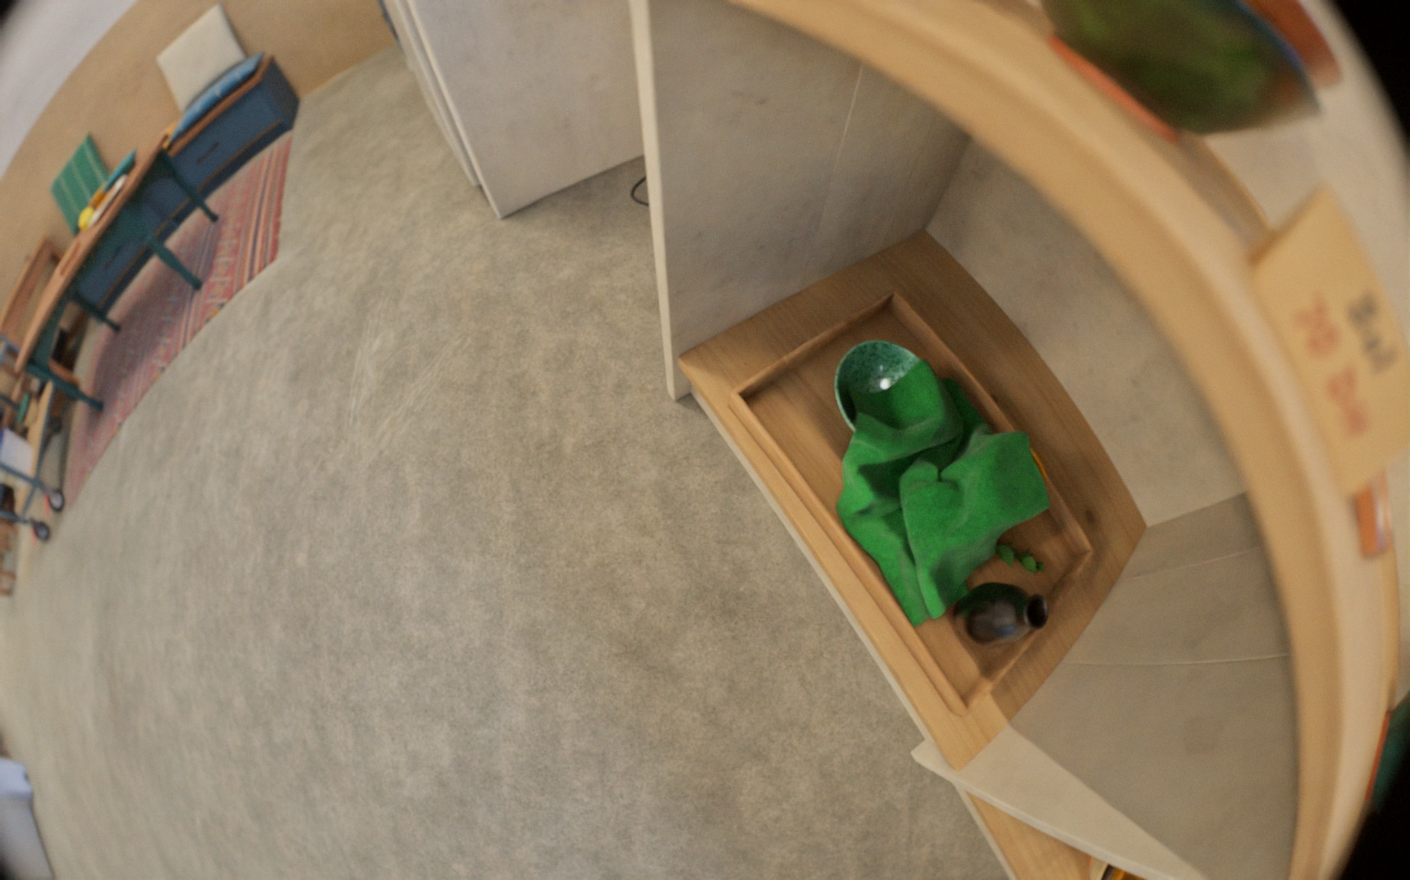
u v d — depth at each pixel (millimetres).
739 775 478
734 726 501
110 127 552
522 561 581
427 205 846
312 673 519
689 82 230
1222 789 77
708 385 527
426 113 1026
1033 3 121
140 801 335
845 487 467
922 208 548
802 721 499
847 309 560
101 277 826
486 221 808
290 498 620
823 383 517
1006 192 442
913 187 483
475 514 605
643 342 689
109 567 561
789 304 564
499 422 652
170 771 400
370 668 527
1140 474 426
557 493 612
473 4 409
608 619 554
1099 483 463
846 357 461
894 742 478
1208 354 52
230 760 442
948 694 371
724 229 384
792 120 299
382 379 690
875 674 514
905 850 416
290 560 582
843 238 510
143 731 421
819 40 233
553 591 567
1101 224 66
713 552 579
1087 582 419
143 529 600
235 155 1065
